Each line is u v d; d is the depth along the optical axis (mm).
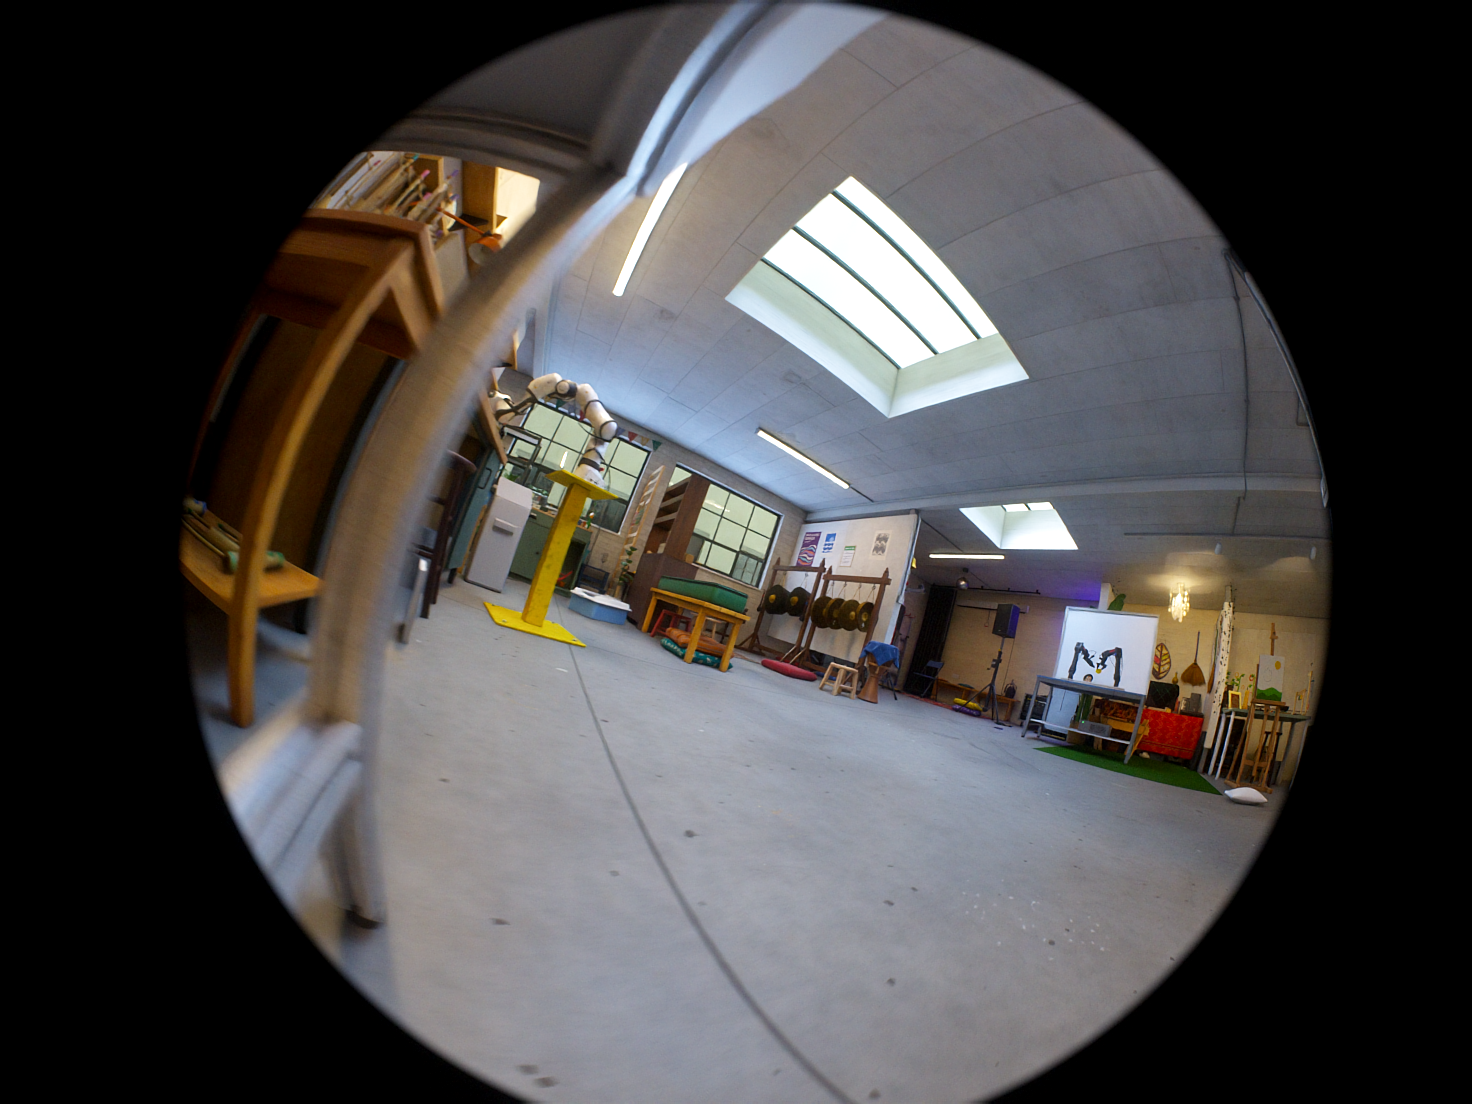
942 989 255
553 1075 82
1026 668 6380
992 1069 100
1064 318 1539
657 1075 117
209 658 157
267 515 209
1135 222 697
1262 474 1214
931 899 477
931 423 3177
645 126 158
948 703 7569
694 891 410
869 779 1147
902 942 359
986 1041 148
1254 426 1024
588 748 757
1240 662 2770
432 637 959
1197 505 2125
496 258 176
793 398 3568
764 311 2648
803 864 552
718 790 780
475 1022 99
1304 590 1401
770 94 285
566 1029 138
